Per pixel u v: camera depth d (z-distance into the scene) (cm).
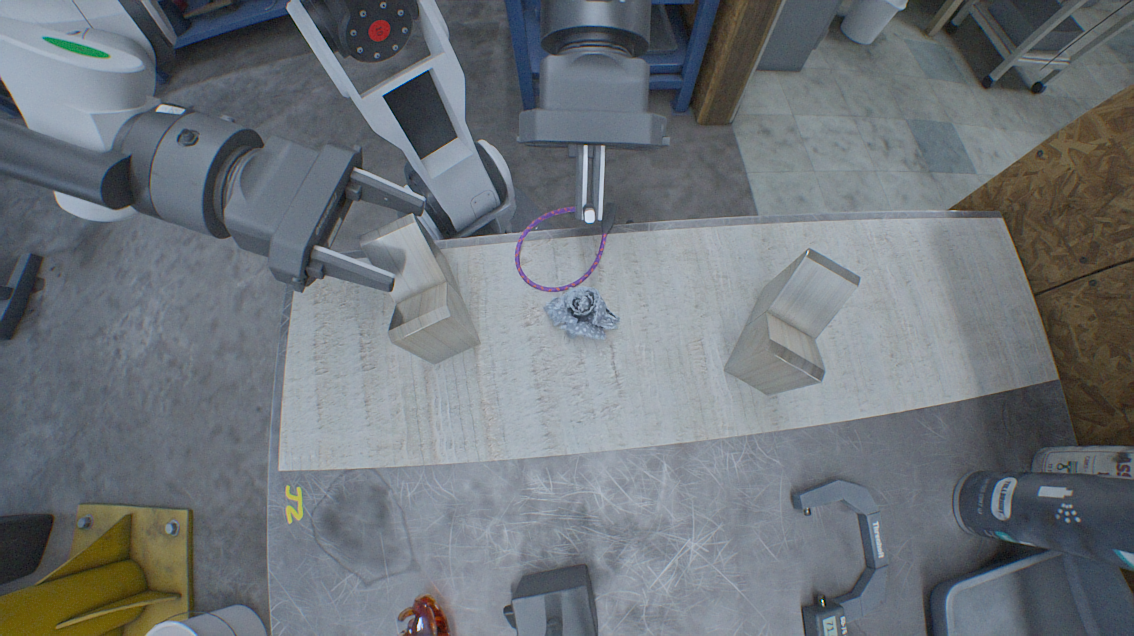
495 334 37.8
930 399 35.8
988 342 37.5
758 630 30.6
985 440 34.7
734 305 38.6
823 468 34.4
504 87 161.6
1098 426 32.4
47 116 18.2
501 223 88.1
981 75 172.5
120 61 19.9
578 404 36.0
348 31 42.3
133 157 20.1
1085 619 28.8
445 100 57.3
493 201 74.6
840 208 145.1
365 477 34.2
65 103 18.2
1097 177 30.8
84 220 147.6
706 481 34.2
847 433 35.3
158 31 31.4
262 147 27.8
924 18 184.5
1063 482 23.4
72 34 25.9
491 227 101.3
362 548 32.5
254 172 24.6
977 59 176.4
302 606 30.8
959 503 32.2
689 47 130.5
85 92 18.4
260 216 24.3
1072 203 33.5
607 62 27.5
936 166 152.4
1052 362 36.7
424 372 36.8
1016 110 166.1
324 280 39.5
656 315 38.3
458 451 34.8
